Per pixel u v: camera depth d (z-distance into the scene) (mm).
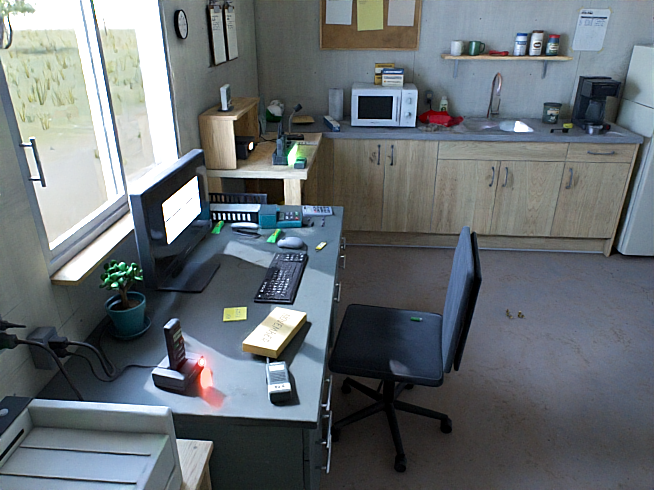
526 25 3647
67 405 1050
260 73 3935
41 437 1036
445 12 3652
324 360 1464
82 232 1569
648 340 2792
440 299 3189
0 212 1182
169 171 1696
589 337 2818
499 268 3573
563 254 3779
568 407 2320
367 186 3654
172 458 1066
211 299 1771
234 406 1292
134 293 1598
